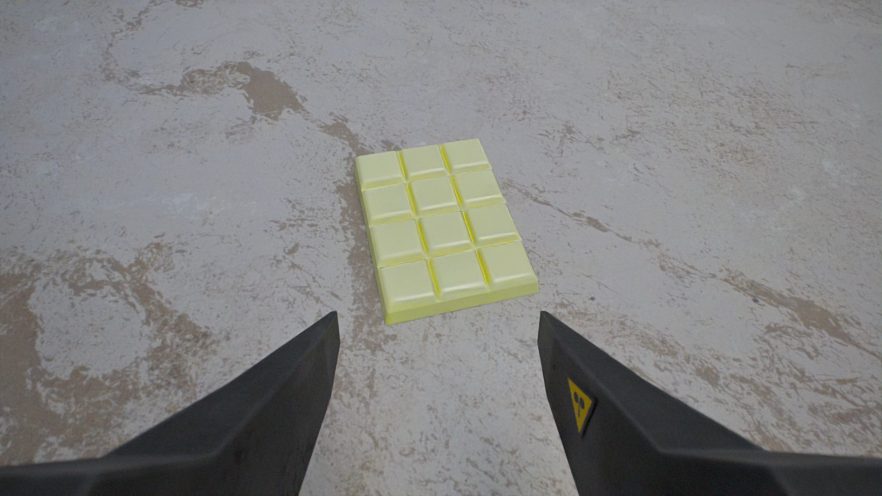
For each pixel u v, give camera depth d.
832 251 0.212
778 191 0.231
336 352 0.122
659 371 0.177
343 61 0.271
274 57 0.270
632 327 0.186
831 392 0.175
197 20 0.287
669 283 0.198
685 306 0.193
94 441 0.155
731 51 0.295
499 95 0.261
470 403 0.167
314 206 0.212
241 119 0.241
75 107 0.241
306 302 0.186
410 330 0.181
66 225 0.201
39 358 0.169
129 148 0.227
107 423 0.158
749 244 0.212
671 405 0.082
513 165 0.232
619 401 0.083
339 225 0.207
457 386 0.170
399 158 0.221
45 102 0.242
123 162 0.222
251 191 0.216
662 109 0.261
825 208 0.226
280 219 0.208
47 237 0.197
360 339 0.178
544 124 0.250
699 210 0.222
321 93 0.255
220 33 0.281
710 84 0.275
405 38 0.287
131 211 0.206
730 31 0.307
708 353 0.182
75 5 0.290
